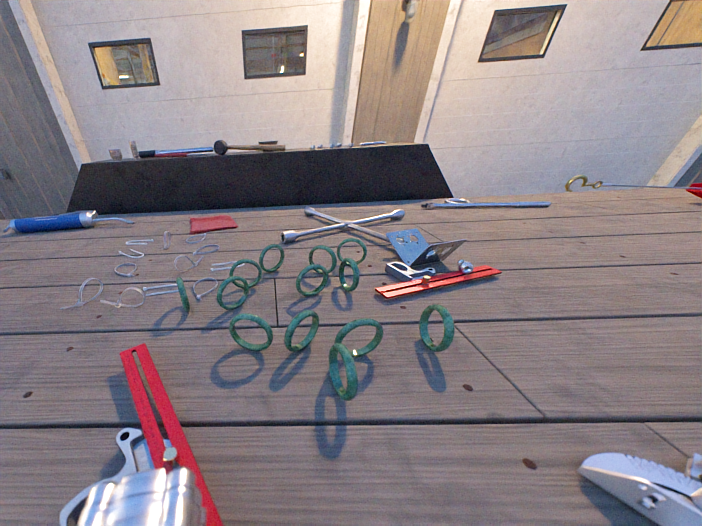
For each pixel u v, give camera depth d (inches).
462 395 12.55
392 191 47.77
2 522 9.20
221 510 9.16
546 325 16.47
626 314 16.96
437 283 20.53
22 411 13.08
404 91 99.98
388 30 90.73
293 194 48.39
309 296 20.83
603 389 12.43
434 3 86.81
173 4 91.91
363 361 14.72
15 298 23.09
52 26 95.70
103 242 35.10
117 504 6.63
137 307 20.77
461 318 17.48
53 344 17.43
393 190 47.66
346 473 9.95
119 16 93.88
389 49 93.21
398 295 19.45
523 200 42.21
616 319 16.61
